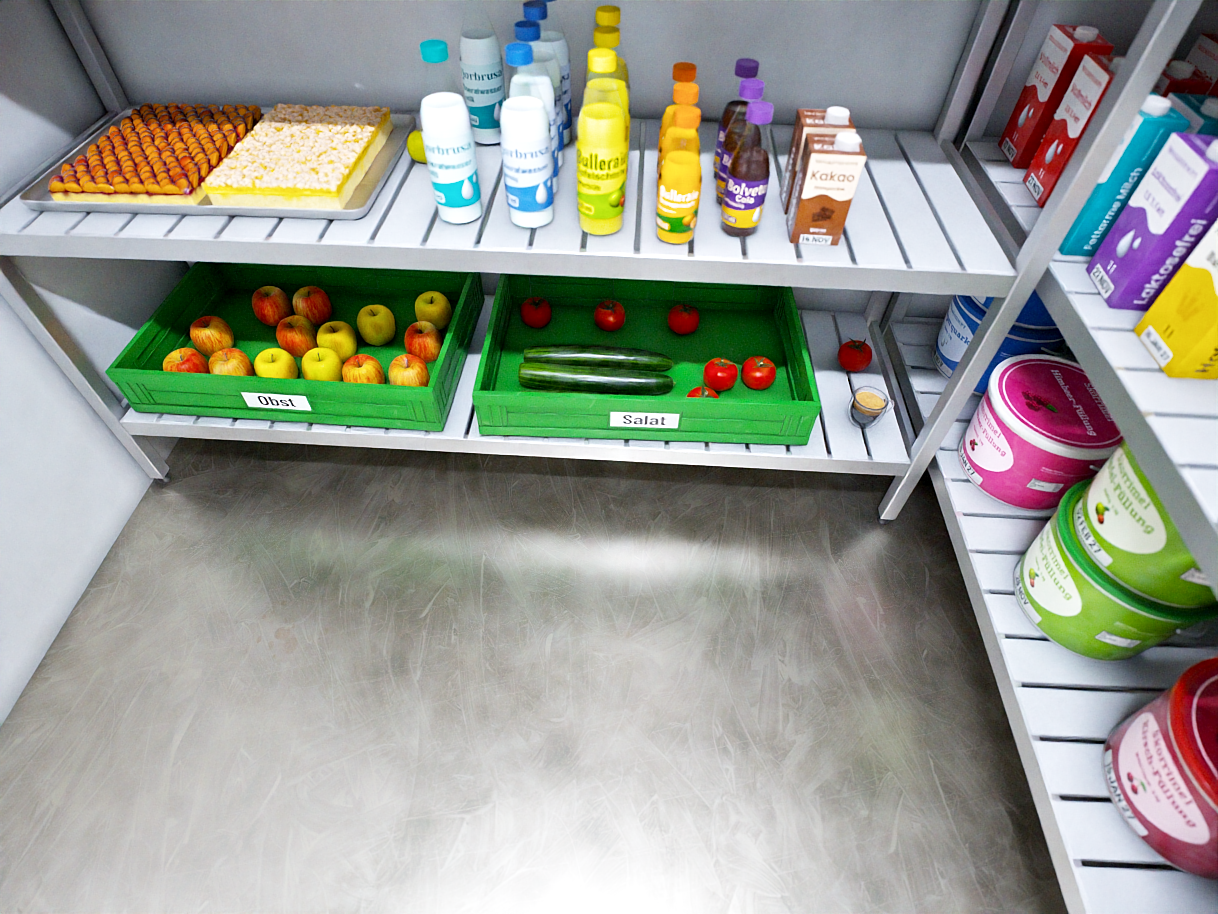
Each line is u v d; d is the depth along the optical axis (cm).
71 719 106.6
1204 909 74.8
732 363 125.6
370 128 105.1
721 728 107.3
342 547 128.8
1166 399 72.6
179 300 132.2
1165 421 70.4
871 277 89.9
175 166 97.0
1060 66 96.3
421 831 97.1
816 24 105.8
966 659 115.2
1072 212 80.6
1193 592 78.0
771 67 111.1
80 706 108.0
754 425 116.9
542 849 95.8
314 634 117.0
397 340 136.8
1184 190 72.1
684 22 106.8
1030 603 97.4
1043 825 83.7
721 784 101.8
